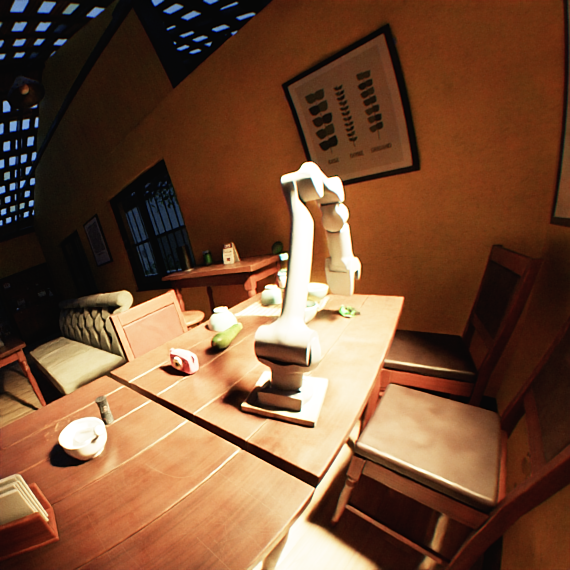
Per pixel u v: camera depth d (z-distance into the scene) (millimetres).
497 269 305
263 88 844
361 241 889
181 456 407
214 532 261
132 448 473
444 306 607
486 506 178
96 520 343
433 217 519
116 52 1386
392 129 480
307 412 350
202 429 448
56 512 380
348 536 569
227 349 708
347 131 647
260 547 218
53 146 3206
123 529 314
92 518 349
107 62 1530
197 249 2053
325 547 587
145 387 679
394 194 628
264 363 415
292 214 362
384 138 529
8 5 940
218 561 225
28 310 5992
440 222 501
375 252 844
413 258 675
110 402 670
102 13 1161
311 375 445
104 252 3501
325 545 593
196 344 828
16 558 311
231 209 1553
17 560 307
